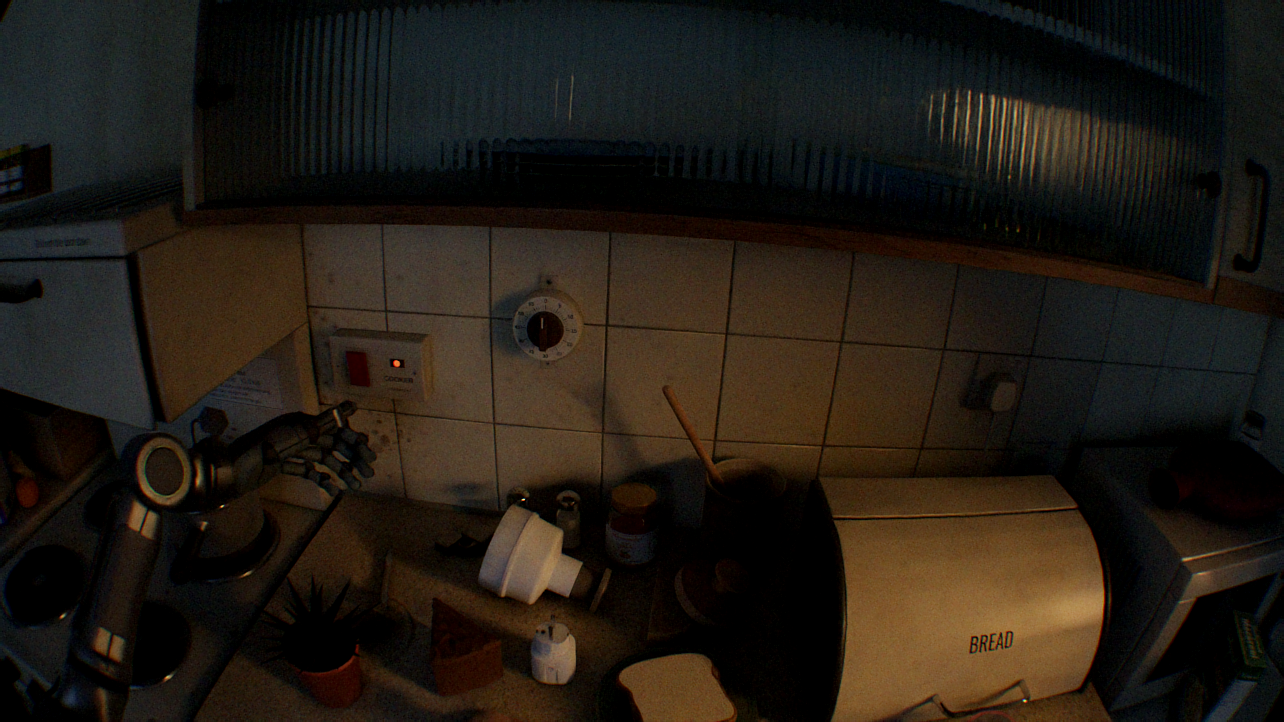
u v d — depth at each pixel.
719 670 0.678
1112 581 0.684
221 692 0.537
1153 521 0.626
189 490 0.485
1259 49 0.401
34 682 0.437
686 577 0.771
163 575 0.701
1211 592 0.525
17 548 0.622
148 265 0.497
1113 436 0.891
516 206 0.517
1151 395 0.864
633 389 0.888
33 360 0.504
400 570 0.814
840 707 0.583
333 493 0.690
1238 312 0.802
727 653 0.723
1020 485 0.751
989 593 0.609
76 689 0.309
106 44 0.721
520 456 0.931
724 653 0.723
